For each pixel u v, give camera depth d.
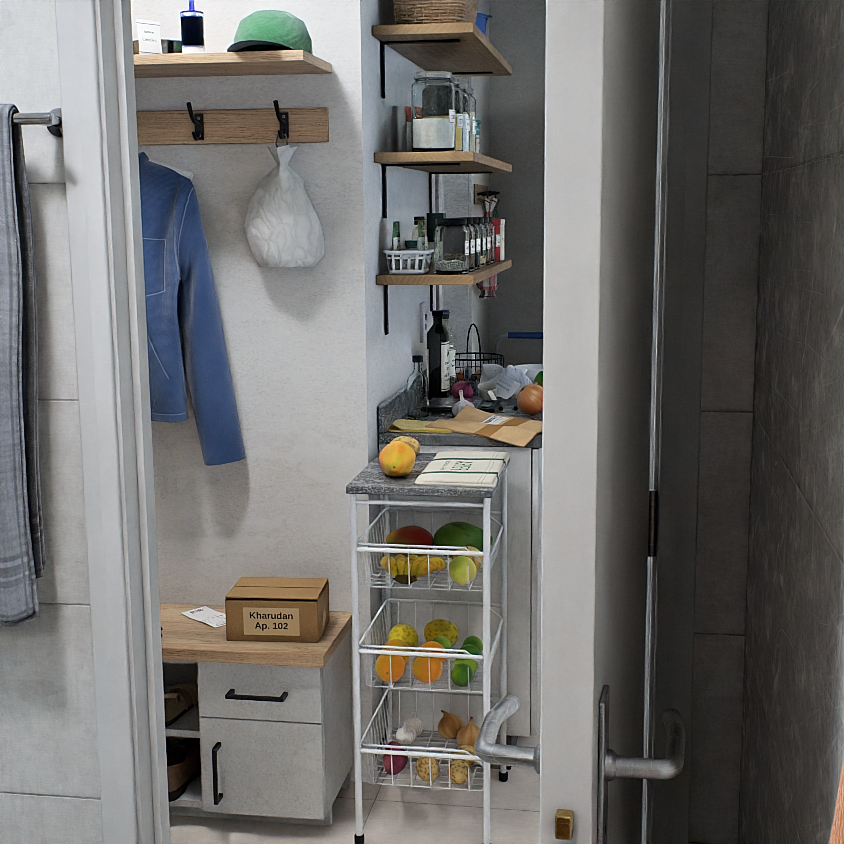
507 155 5.462
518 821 2.978
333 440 3.047
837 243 0.964
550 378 0.884
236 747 2.890
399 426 3.159
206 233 3.010
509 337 5.238
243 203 2.983
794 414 1.192
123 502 1.746
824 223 1.031
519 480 3.105
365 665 3.134
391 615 3.222
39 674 1.814
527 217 5.493
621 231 1.034
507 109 5.428
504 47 5.386
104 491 1.734
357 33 2.870
